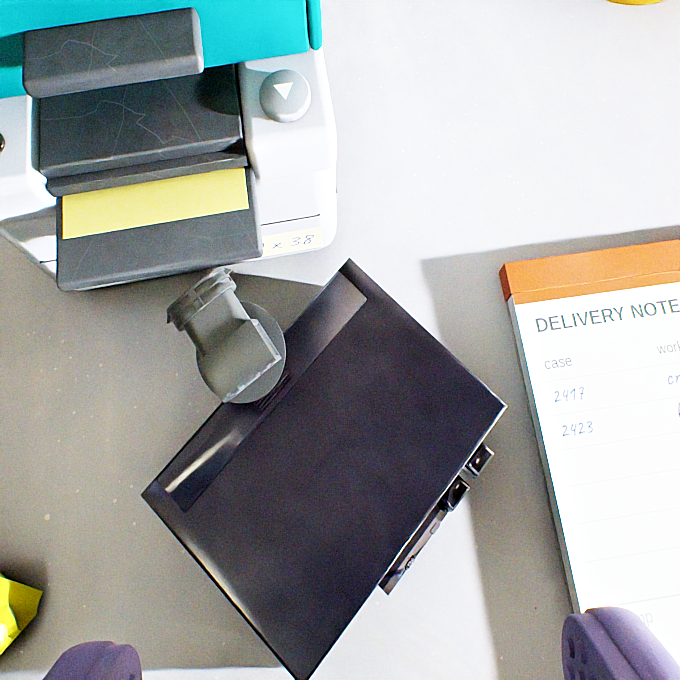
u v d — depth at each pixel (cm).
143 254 17.5
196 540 19.0
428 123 27.4
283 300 24.8
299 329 21.1
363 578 18.7
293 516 19.2
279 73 17.6
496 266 25.3
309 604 18.4
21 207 17.8
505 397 23.6
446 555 21.8
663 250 24.5
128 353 24.1
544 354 23.2
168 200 18.0
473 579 21.6
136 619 21.1
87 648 8.6
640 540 21.1
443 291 24.9
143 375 23.8
